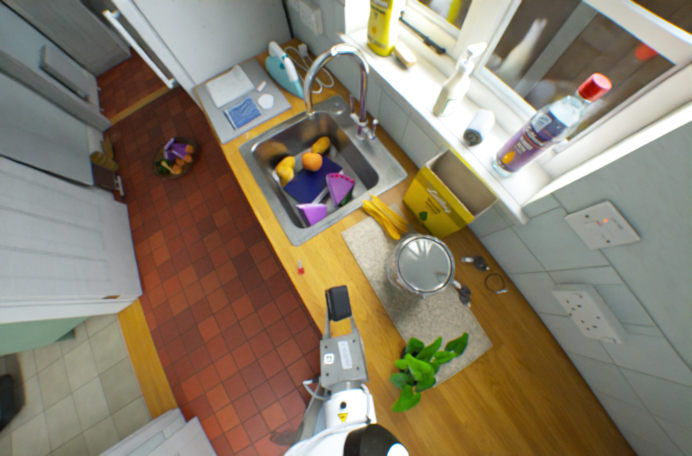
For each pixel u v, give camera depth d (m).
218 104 0.837
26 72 1.302
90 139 1.799
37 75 1.357
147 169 1.834
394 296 0.617
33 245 0.929
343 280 0.638
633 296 0.319
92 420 1.231
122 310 1.464
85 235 1.261
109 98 2.164
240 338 1.407
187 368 1.350
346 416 0.293
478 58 0.481
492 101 0.505
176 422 1.192
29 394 1.271
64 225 1.145
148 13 0.623
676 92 0.233
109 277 1.302
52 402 1.258
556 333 0.553
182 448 1.041
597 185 0.300
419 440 0.510
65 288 1.004
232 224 1.651
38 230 0.986
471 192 0.521
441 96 0.484
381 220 0.678
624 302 0.339
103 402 1.271
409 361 0.400
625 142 0.295
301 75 0.895
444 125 0.529
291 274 0.647
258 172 0.752
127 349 1.381
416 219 0.689
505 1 0.354
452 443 0.504
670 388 0.316
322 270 0.648
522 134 0.383
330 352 0.388
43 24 1.683
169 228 1.655
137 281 1.503
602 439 0.480
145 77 2.233
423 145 0.644
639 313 0.320
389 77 0.581
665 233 0.244
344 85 0.860
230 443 1.213
